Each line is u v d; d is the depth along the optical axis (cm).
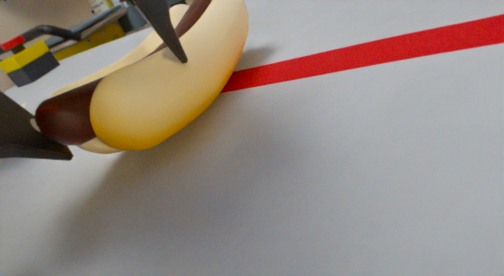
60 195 18.1
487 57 12.8
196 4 21.8
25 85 64.8
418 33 16.6
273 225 10.3
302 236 9.5
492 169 8.8
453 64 13.4
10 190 21.8
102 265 12.0
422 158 10.1
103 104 13.4
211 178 13.7
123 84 13.7
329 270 8.4
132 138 14.6
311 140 13.0
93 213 15.2
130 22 106.5
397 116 12.1
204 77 17.2
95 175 18.3
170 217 12.7
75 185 18.3
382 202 9.4
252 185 12.2
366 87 14.6
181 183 14.3
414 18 18.3
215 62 18.1
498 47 13.1
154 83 14.5
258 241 10.0
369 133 12.0
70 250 13.5
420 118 11.6
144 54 20.1
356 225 9.1
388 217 8.9
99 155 20.4
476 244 7.4
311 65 18.7
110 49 55.7
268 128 15.1
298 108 15.4
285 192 11.2
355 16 22.2
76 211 15.9
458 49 14.0
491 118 10.2
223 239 10.7
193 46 17.3
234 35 19.9
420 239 8.1
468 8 16.7
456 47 14.2
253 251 9.8
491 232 7.5
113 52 51.7
